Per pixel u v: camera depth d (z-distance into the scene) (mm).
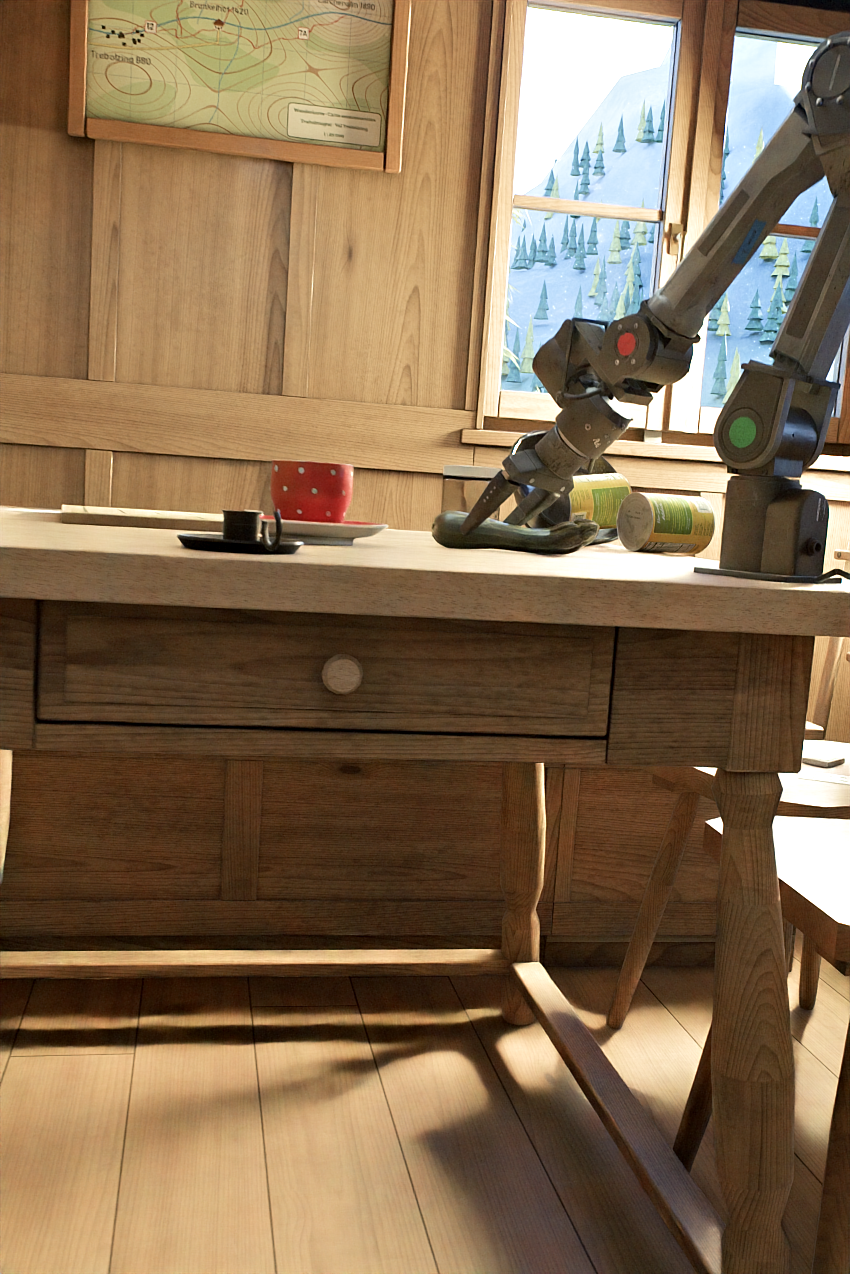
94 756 1939
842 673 2573
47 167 2173
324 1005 1927
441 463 2359
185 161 2212
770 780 1049
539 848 1837
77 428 2234
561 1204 1423
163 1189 1402
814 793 1590
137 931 1982
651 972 2156
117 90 2164
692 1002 2036
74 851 1953
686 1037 1898
